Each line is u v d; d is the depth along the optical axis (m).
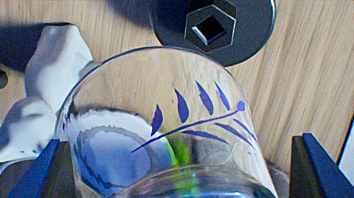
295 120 0.431
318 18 0.384
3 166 0.488
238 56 0.367
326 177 0.106
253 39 0.359
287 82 0.414
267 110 0.430
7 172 0.504
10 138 0.341
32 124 0.339
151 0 0.356
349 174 0.448
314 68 0.405
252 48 0.363
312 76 0.409
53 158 0.119
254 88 0.421
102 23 0.410
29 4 0.411
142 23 0.406
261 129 0.440
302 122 0.431
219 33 0.346
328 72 0.405
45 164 0.115
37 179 0.111
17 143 0.341
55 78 0.376
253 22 0.353
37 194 0.106
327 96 0.416
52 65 0.379
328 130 0.431
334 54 0.397
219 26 0.354
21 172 0.501
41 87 0.371
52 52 0.395
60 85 0.378
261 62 0.409
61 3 0.407
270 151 0.450
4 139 0.344
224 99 0.135
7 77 0.436
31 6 0.411
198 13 0.337
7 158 0.342
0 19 0.421
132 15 0.403
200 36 0.345
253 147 0.126
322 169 0.108
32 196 0.105
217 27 0.355
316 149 0.115
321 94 0.416
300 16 0.386
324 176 0.106
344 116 0.423
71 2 0.405
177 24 0.361
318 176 0.106
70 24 0.415
